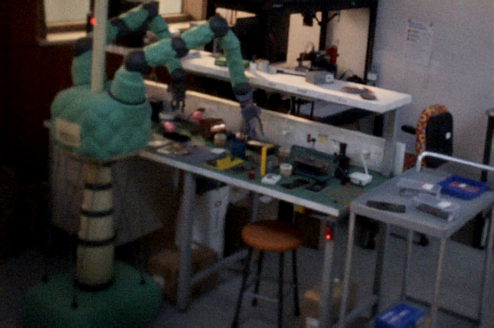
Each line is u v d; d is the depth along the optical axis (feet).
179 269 11.983
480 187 11.332
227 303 12.493
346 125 17.672
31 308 11.003
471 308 13.146
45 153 15.194
